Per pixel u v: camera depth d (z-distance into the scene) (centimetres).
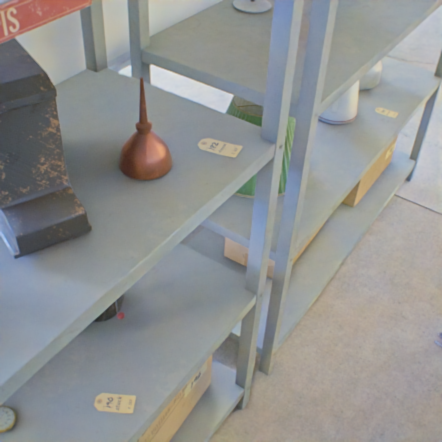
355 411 154.4
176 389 105.9
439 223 214.2
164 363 109.1
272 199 106.9
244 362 140.0
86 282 72.7
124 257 76.3
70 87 109.2
